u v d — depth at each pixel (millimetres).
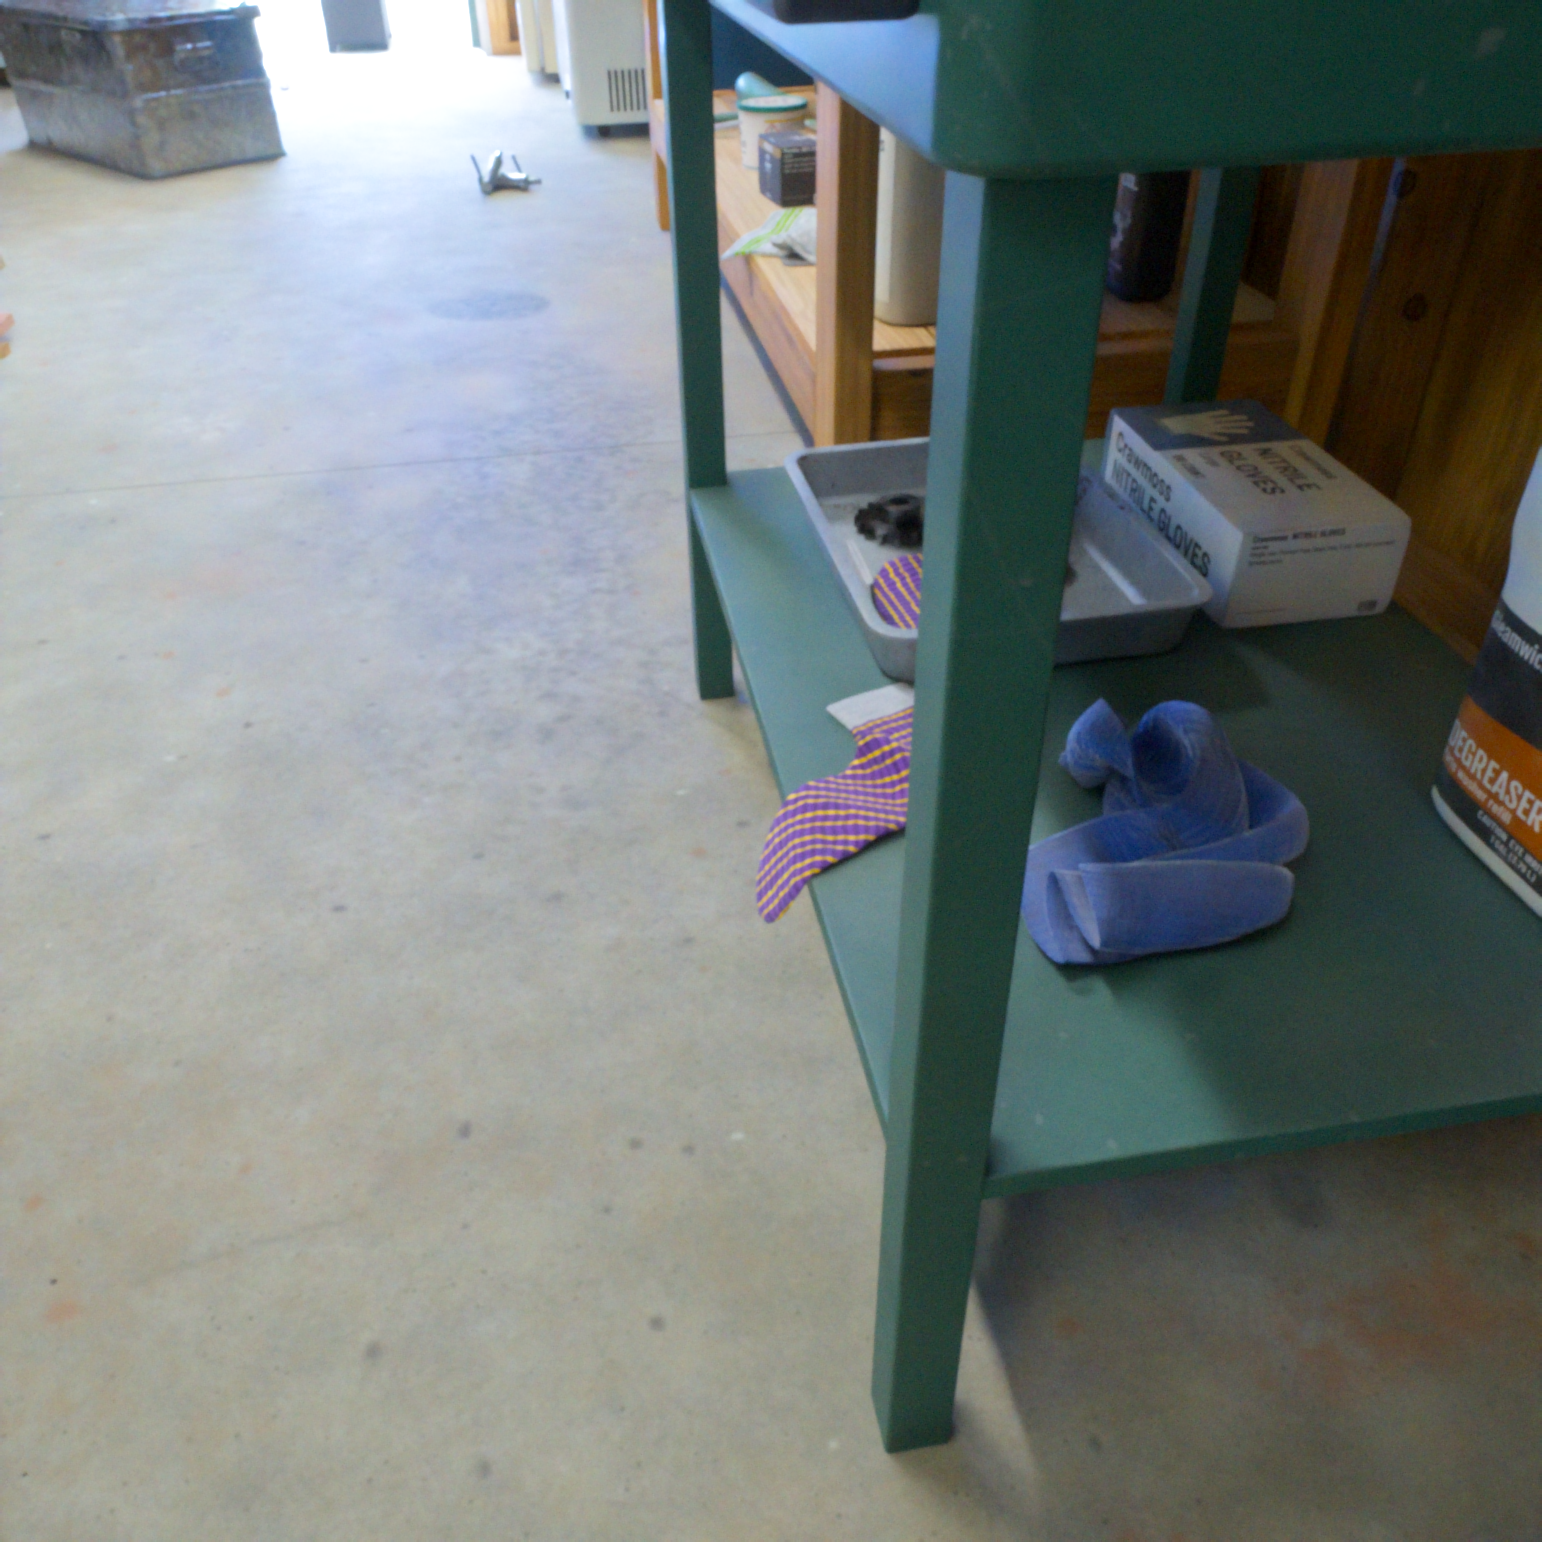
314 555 1504
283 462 1733
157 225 2846
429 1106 844
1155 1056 585
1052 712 814
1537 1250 741
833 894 679
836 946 648
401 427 1827
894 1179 550
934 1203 536
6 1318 729
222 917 998
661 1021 900
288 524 1574
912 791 441
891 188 1276
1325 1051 585
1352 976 623
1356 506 880
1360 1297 720
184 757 1174
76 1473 658
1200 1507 632
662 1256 751
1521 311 1216
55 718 1233
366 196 3033
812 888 687
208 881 1033
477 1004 917
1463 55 292
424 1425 674
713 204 976
